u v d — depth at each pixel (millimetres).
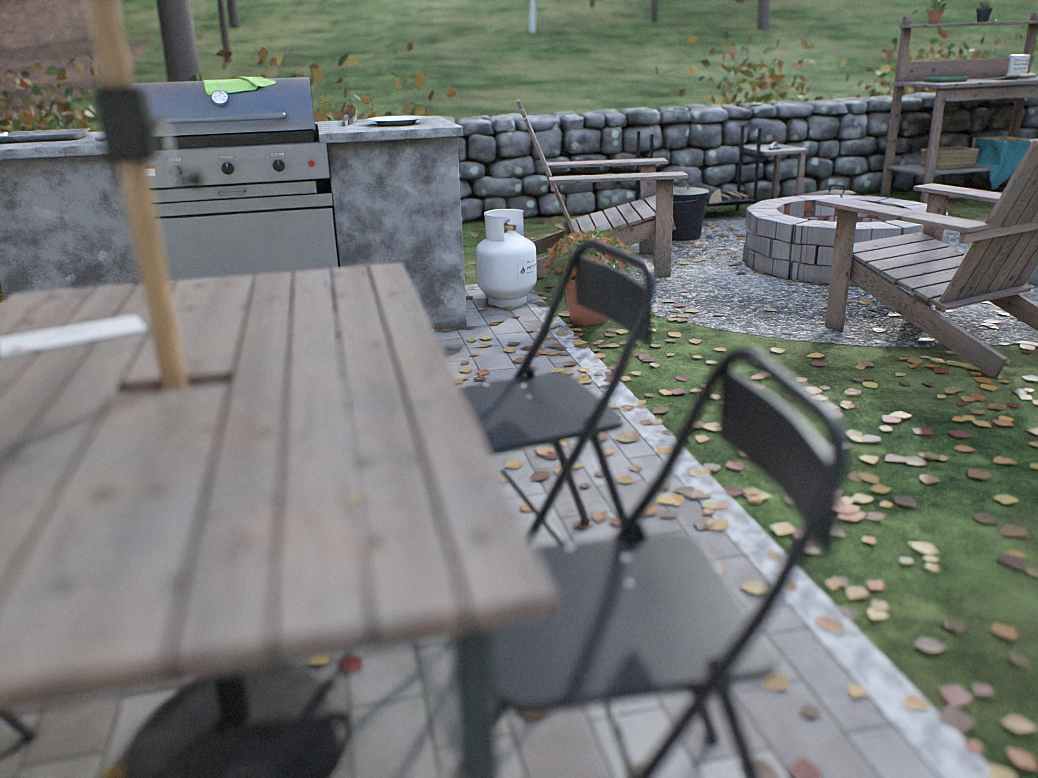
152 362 1451
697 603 1247
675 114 6436
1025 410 2959
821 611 1952
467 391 2042
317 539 908
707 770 1542
